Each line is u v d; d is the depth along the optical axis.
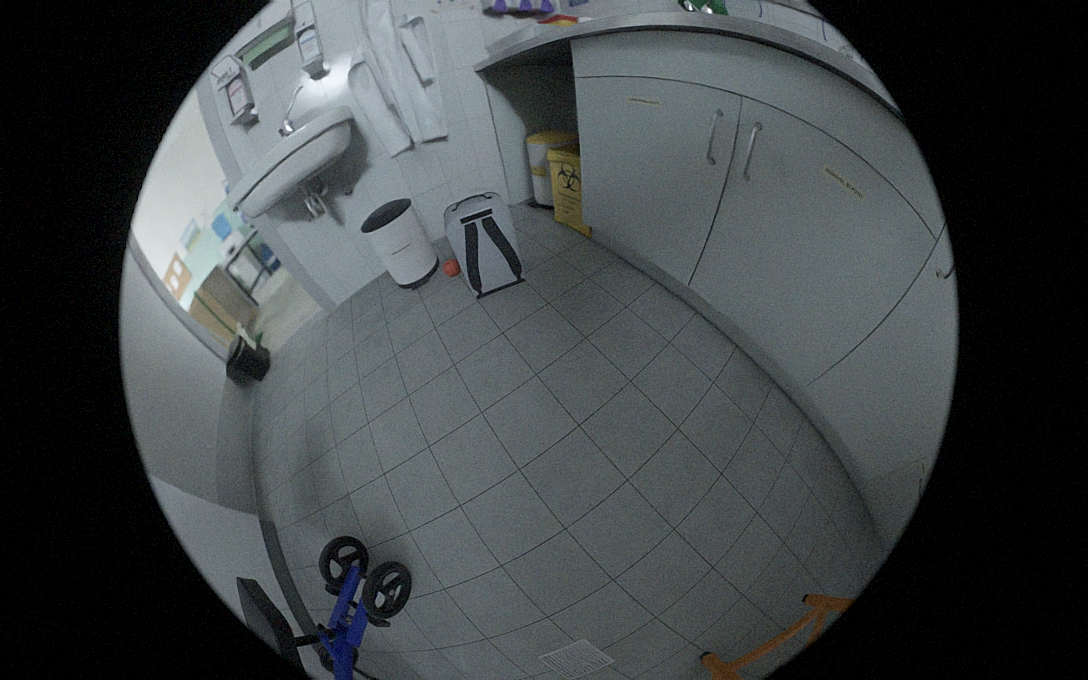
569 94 1.017
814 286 0.294
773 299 0.419
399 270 0.946
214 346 0.520
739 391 0.564
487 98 0.855
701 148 0.377
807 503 0.265
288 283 1.532
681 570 0.309
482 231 0.717
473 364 0.756
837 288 0.234
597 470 0.524
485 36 0.563
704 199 0.462
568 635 0.237
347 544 0.323
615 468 0.520
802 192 0.227
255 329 1.223
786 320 0.402
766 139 0.230
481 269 0.828
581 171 0.765
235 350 0.614
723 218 0.446
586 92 0.497
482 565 0.392
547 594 0.331
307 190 0.500
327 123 0.338
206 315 0.671
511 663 0.166
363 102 0.538
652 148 0.487
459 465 0.567
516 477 0.538
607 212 0.798
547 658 0.187
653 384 0.637
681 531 0.380
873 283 0.134
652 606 0.258
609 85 0.427
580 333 0.775
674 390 0.614
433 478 0.546
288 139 0.271
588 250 1.024
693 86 0.273
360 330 0.929
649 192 0.596
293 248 0.725
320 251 0.846
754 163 0.291
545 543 0.424
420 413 0.670
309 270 0.851
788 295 0.372
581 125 0.612
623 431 0.574
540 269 0.984
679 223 0.575
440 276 1.055
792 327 0.390
